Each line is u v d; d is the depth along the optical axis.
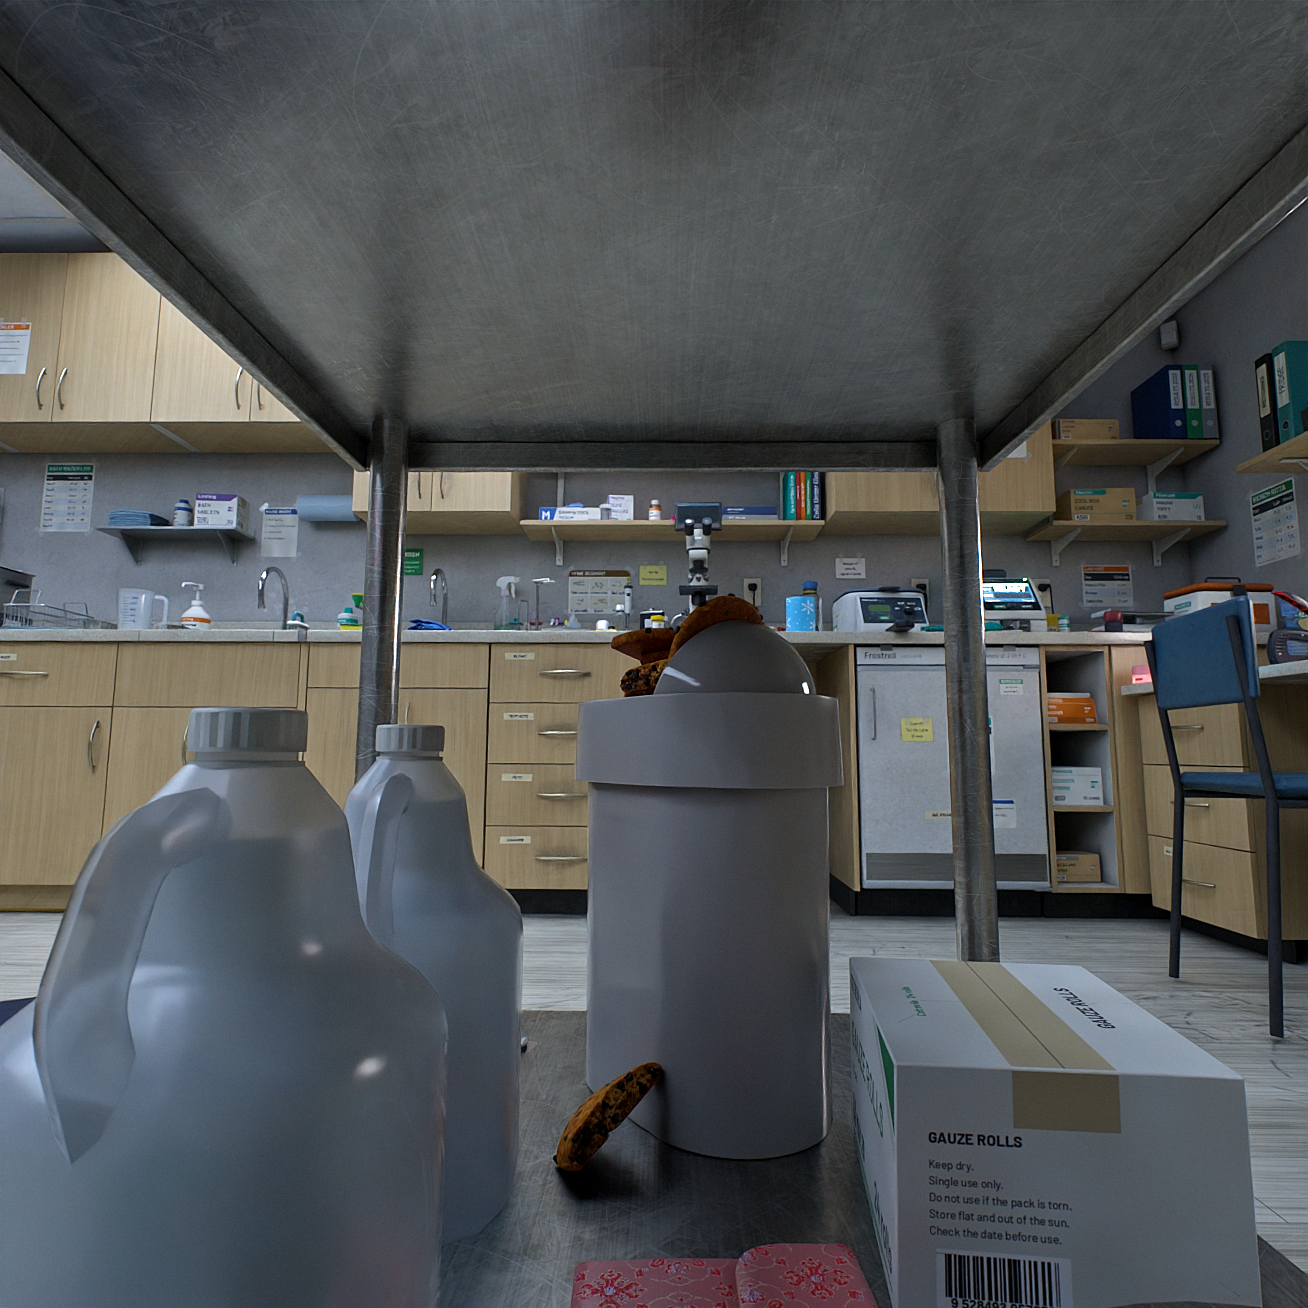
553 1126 0.583
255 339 0.701
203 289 0.622
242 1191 0.240
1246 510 2.982
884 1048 0.430
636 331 0.702
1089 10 0.396
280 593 3.337
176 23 0.406
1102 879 2.657
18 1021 0.272
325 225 0.562
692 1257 0.433
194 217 0.554
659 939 0.579
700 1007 0.553
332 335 0.712
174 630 2.666
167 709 2.660
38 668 2.683
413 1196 0.302
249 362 0.693
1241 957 2.119
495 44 0.417
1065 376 0.747
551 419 0.890
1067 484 3.344
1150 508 3.113
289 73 0.436
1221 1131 0.374
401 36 0.413
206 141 0.485
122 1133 0.241
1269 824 1.551
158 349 3.126
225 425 3.120
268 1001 0.272
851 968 0.578
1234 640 1.600
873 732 2.624
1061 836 2.933
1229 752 2.165
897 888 2.565
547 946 2.200
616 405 0.853
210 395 3.099
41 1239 0.237
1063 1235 0.377
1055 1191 0.380
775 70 0.432
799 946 0.564
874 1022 0.466
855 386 0.806
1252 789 1.634
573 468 0.951
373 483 0.886
